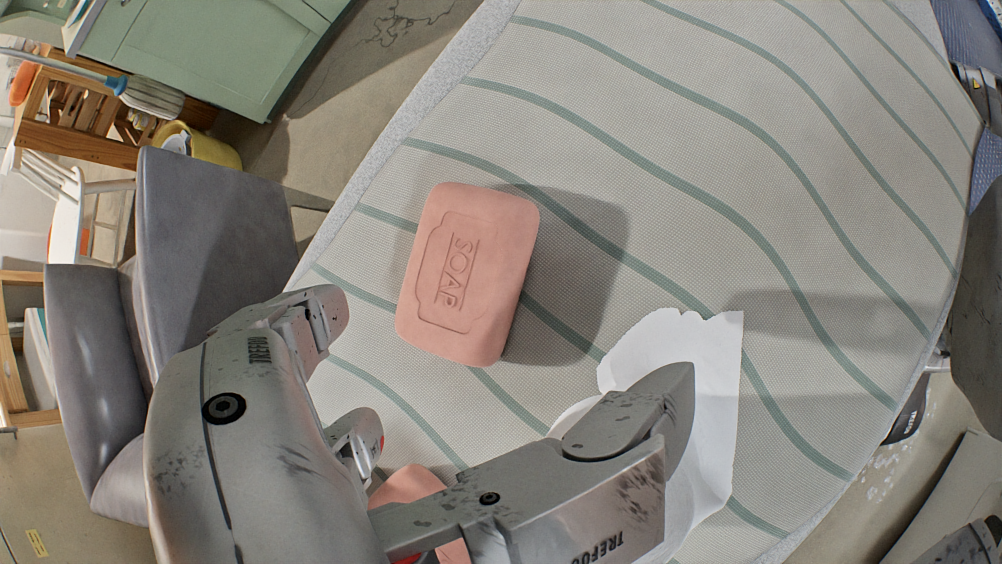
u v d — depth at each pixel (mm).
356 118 1331
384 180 286
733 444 227
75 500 884
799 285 220
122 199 1394
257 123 1450
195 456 57
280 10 1079
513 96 265
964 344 199
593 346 251
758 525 219
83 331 837
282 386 77
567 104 257
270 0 1016
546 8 261
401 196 283
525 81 263
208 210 766
